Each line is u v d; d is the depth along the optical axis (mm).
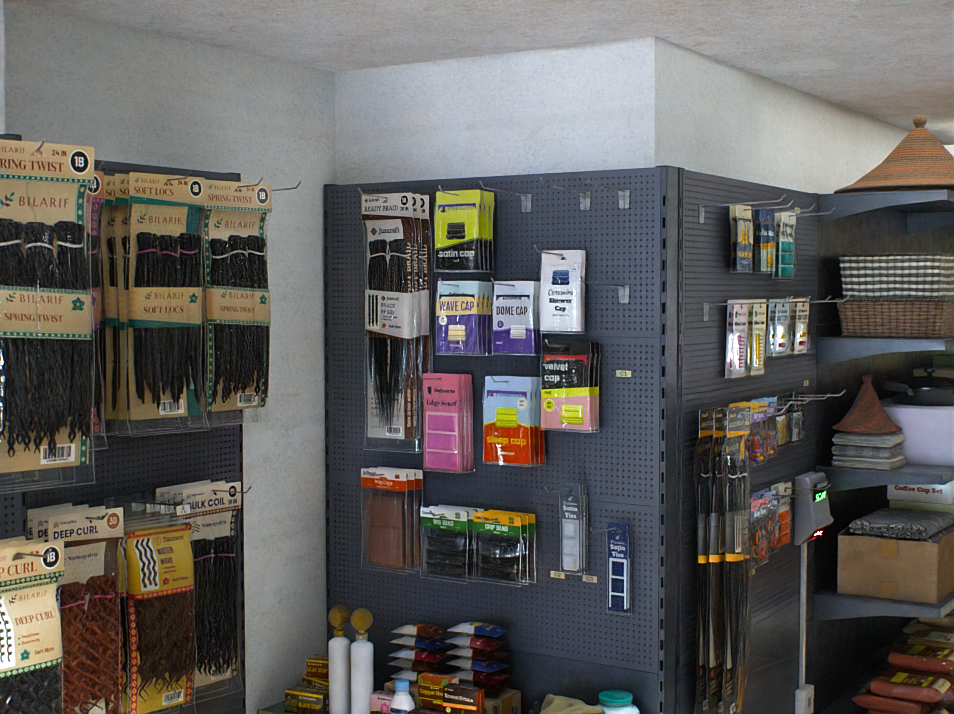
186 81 3241
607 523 3228
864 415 3993
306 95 3618
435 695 3225
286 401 3579
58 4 2819
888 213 4632
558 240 3272
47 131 2894
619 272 3250
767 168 3834
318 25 3059
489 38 3221
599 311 3218
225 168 3362
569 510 3234
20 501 2495
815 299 4000
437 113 3535
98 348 2777
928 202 4272
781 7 2863
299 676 3648
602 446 3227
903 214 4793
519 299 3262
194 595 3044
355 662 3347
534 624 3350
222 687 3294
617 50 3243
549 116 3352
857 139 4545
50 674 2380
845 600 4002
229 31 3126
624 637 3214
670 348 3148
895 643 4841
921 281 3898
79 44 2962
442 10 2898
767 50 3378
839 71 3699
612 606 3191
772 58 3495
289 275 3577
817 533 3915
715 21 3015
